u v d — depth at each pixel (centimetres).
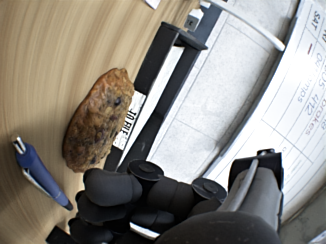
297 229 63.0
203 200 5.1
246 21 14.2
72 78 6.5
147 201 5.6
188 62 47.3
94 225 5.9
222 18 43.8
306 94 44.3
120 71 11.4
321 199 56.7
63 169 9.7
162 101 54.2
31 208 6.1
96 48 7.1
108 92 9.3
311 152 52.7
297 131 51.2
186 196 5.4
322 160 52.4
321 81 39.5
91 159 10.6
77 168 11.2
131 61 13.7
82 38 5.5
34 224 6.6
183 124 62.4
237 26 43.8
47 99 5.3
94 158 10.9
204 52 50.4
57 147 7.8
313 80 40.9
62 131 7.8
